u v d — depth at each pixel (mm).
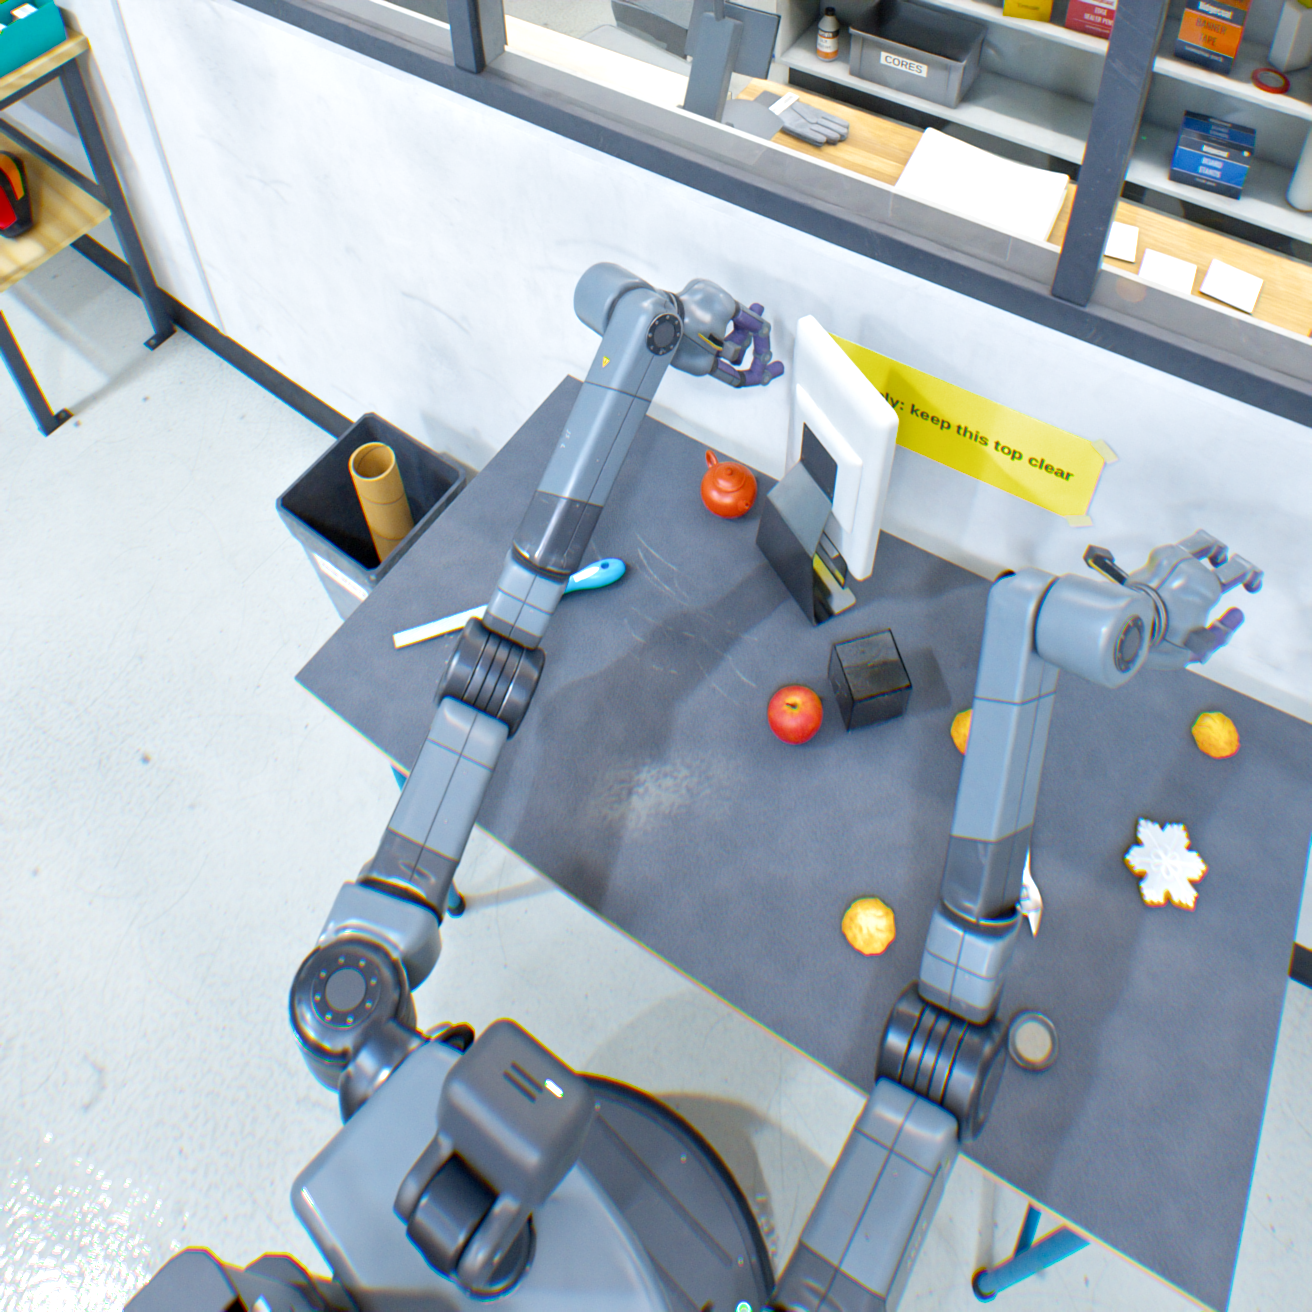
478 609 1358
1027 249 1272
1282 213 2946
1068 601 858
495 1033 610
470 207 1732
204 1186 1329
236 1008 1533
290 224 2138
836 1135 1399
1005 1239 1278
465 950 1625
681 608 1369
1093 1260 1248
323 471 2003
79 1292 1212
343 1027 790
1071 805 1131
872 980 995
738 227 1408
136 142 2424
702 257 1475
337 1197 667
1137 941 1005
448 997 1564
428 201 1795
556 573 1147
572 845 1119
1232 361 1112
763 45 1685
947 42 3574
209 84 2061
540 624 1127
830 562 1366
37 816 1766
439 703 1088
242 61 1940
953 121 3439
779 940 1032
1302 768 1138
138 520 2323
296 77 1853
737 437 1630
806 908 1058
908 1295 1232
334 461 2026
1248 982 960
